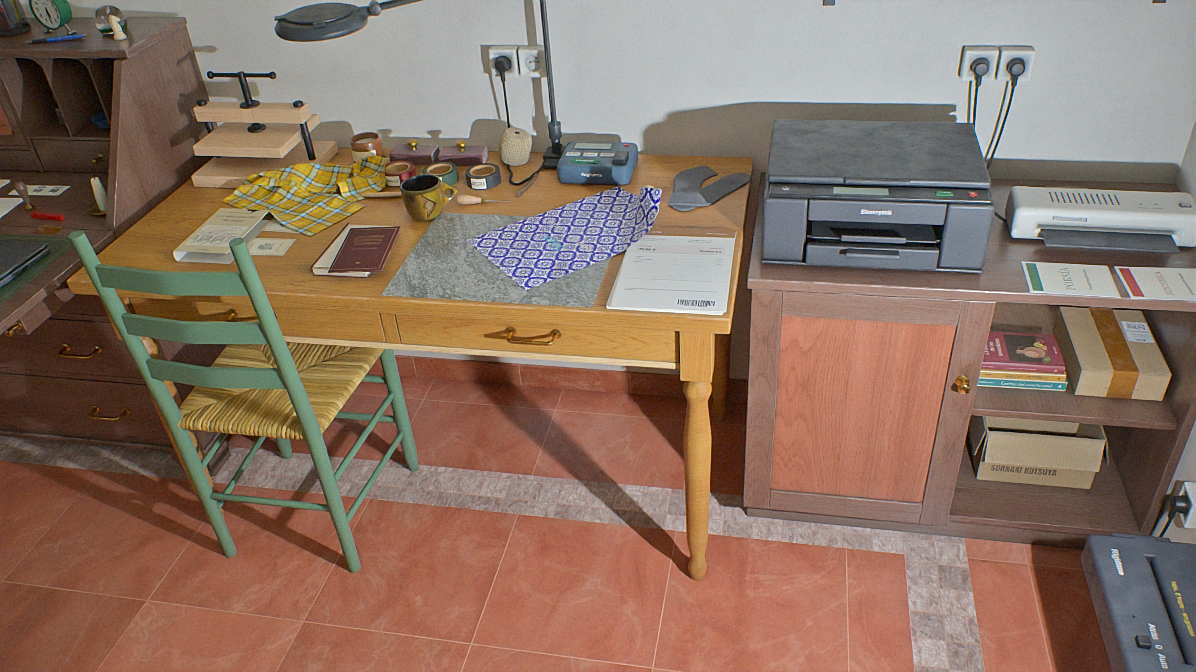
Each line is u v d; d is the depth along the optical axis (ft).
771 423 6.719
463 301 5.792
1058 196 6.165
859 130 6.444
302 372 7.133
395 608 7.014
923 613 6.676
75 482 8.395
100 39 7.129
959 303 5.862
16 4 7.313
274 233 6.690
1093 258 5.973
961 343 6.026
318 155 7.528
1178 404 6.218
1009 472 7.154
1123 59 6.382
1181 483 6.364
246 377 6.198
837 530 7.360
